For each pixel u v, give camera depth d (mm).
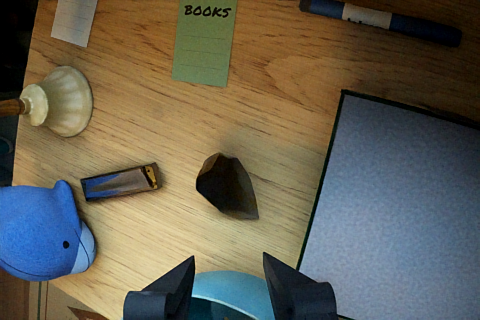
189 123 391
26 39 1288
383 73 322
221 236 407
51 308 1641
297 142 360
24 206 394
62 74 415
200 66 373
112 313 486
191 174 403
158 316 171
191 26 368
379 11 299
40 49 436
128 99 409
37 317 1697
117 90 411
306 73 344
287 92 353
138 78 399
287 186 372
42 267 383
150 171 402
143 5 380
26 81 453
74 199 464
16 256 369
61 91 400
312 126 352
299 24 336
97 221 459
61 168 461
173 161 406
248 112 369
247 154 378
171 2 370
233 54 362
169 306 181
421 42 305
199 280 311
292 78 349
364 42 321
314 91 345
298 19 335
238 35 356
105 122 425
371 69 324
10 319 1797
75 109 414
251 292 301
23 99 372
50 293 1618
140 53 393
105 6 395
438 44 301
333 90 339
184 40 373
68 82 410
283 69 350
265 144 370
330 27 328
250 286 312
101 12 398
